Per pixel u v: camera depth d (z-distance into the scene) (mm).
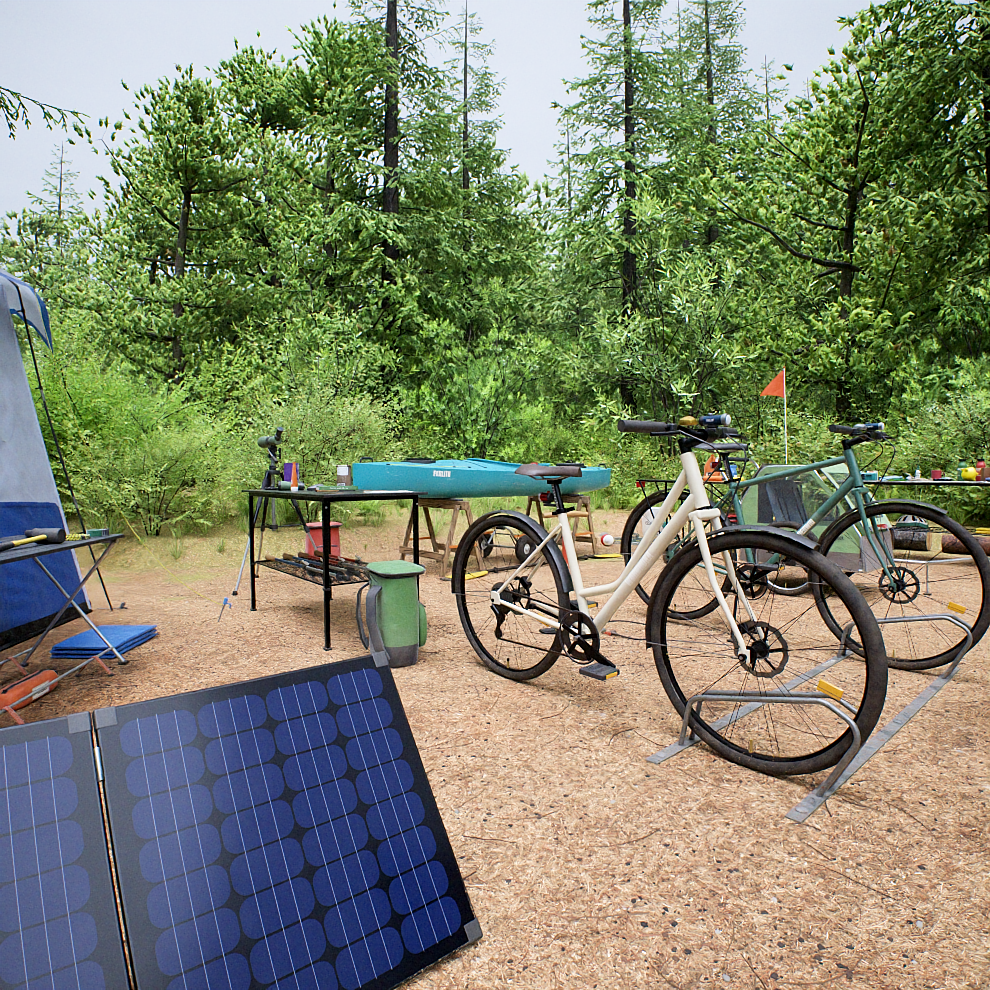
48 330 3163
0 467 2869
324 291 11881
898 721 1861
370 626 2471
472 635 2540
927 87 8025
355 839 987
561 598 2120
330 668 1140
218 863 865
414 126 11331
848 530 3685
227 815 908
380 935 921
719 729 1862
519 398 14368
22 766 803
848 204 10559
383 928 929
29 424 3137
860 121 9620
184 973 768
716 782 1538
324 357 10095
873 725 1367
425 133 13113
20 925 706
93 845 797
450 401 13532
